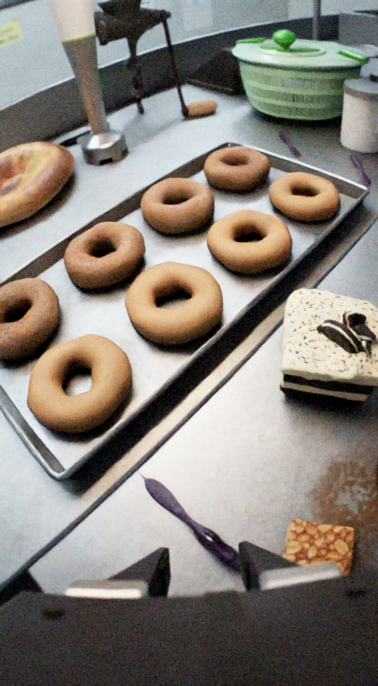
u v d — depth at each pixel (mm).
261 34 952
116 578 128
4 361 342
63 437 288
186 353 327
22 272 404
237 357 323
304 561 204
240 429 282
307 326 285
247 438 277
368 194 426
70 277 381
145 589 109
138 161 573
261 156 475
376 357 259
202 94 768
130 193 511
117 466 273
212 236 389
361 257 384
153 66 782
